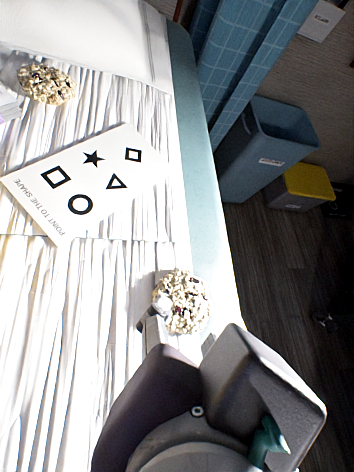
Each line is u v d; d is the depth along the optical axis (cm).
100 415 19.0
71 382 19.2
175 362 6.9
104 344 21.1
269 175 114.6
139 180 29.6
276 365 5.5
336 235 163.6
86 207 25.7
